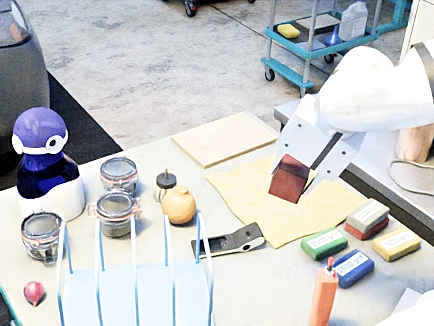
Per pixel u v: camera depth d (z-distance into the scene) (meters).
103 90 3.469
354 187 1.430
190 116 3.269
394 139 1.488
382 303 1.080
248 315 1.047
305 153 0.886
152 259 1.150
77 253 1.156
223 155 1.420
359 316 1.054
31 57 2.421
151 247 1.176
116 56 3.834
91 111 3.275
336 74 0.774
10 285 1.084
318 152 0.875
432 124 1.349
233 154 1.426
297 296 1.087
